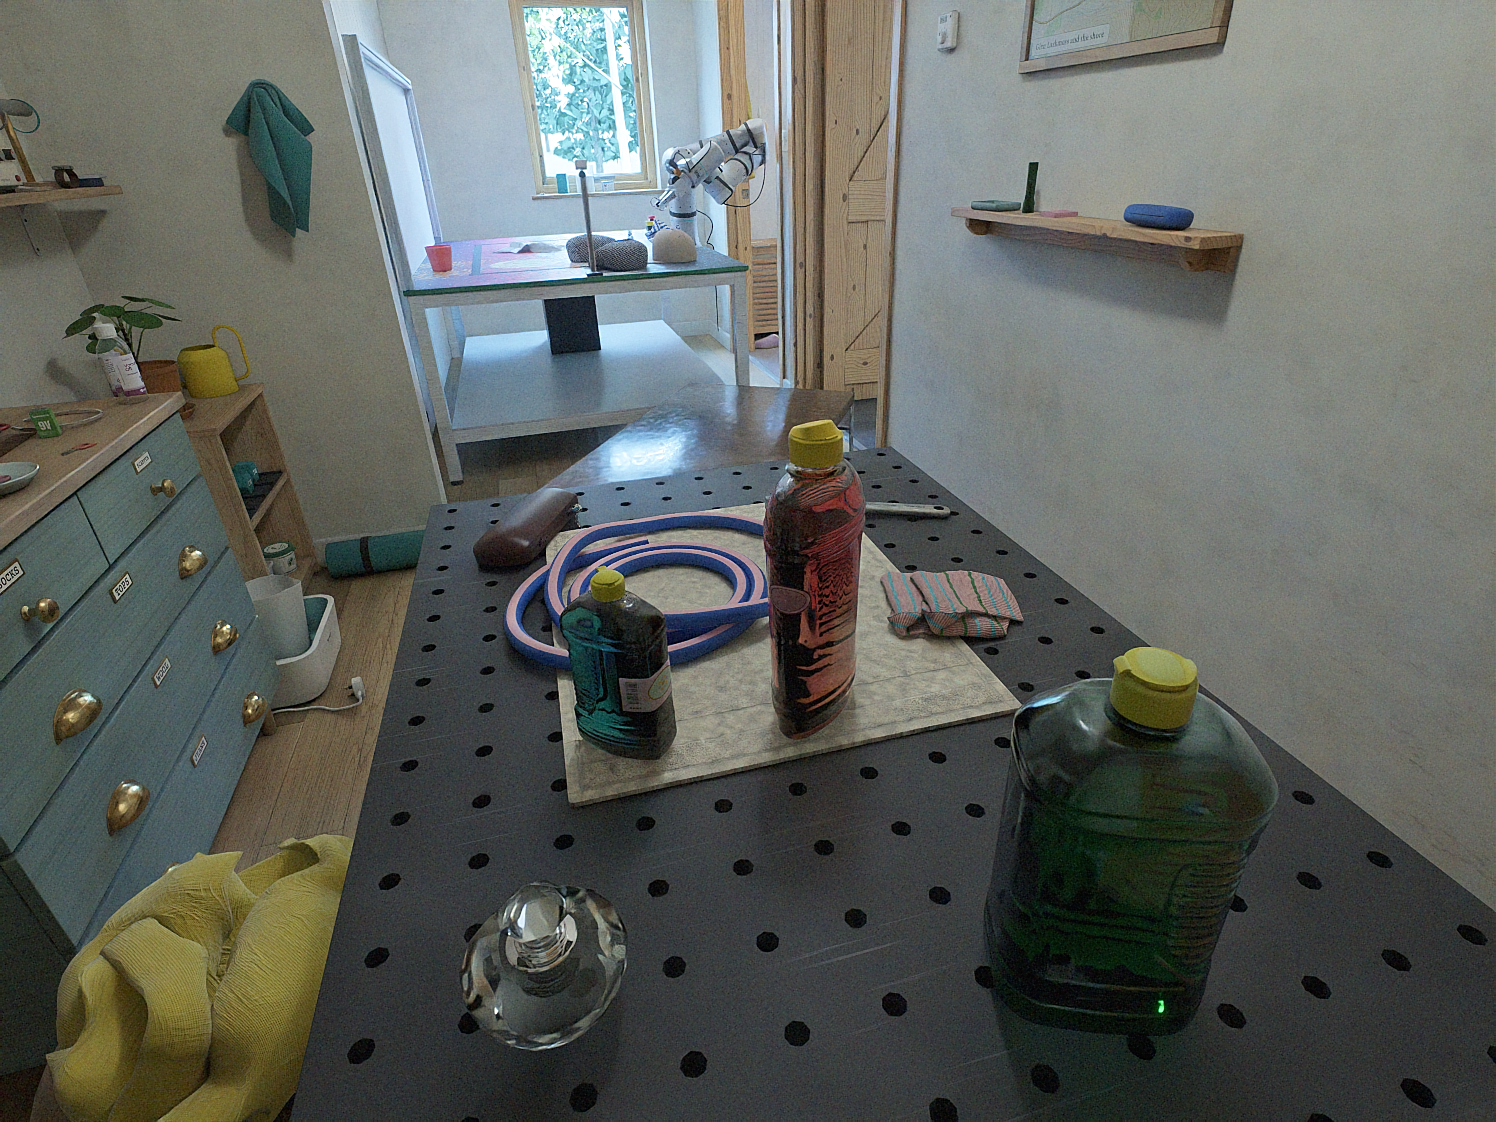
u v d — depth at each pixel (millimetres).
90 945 728
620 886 454
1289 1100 343
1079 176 1785
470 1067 366
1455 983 387
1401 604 1242
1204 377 1539
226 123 2031
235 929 813
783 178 3677
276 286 2220
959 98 2193
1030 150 1935
